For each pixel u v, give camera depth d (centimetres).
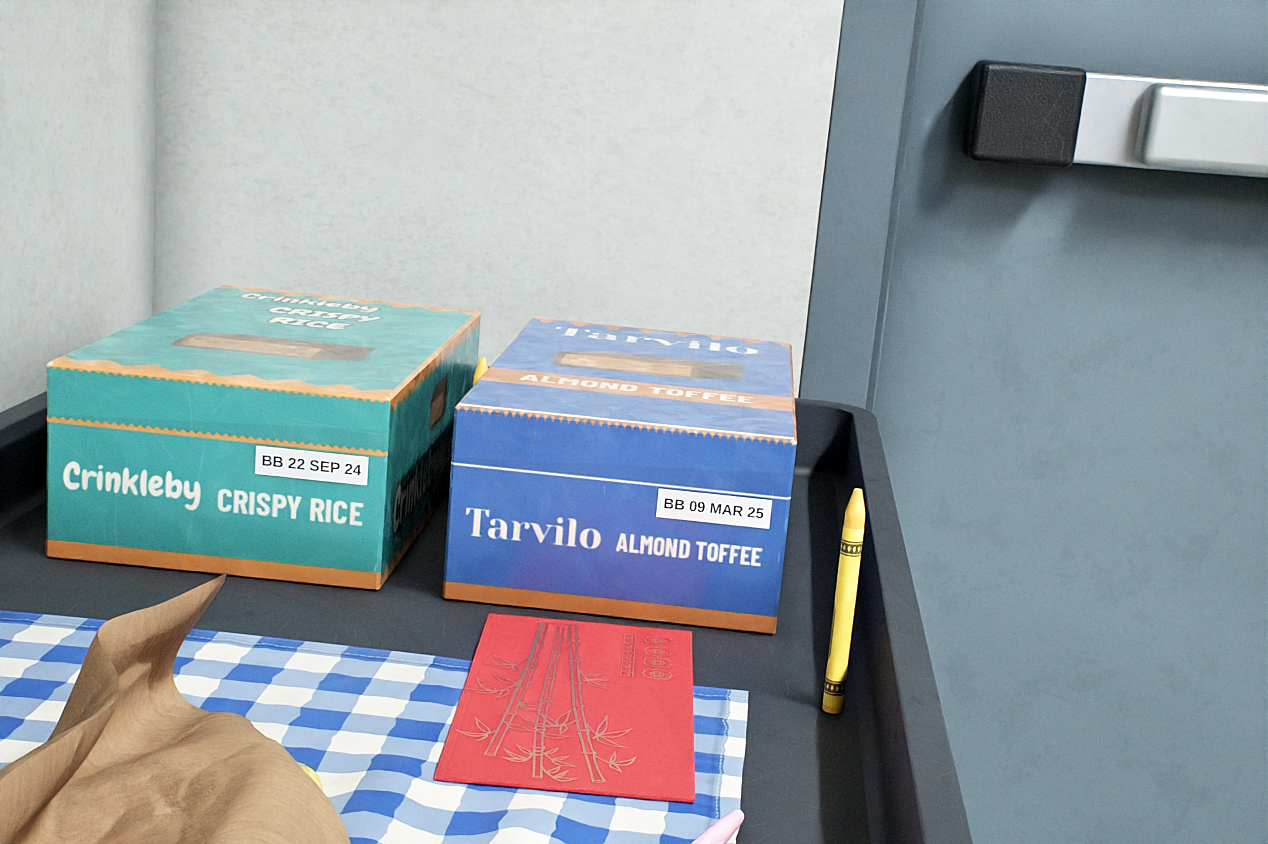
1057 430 126.5
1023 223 123.3
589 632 74.5
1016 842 134.1
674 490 75.4
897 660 62.2
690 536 75.9
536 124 111.3
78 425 77.0
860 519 66.7
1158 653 129.7
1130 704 130.8
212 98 112.7
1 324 94.0
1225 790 131.7
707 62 109.5
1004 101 116.1
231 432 76.5
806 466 105.3
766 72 109.4
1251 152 114.7
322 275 114.8
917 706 58.0
